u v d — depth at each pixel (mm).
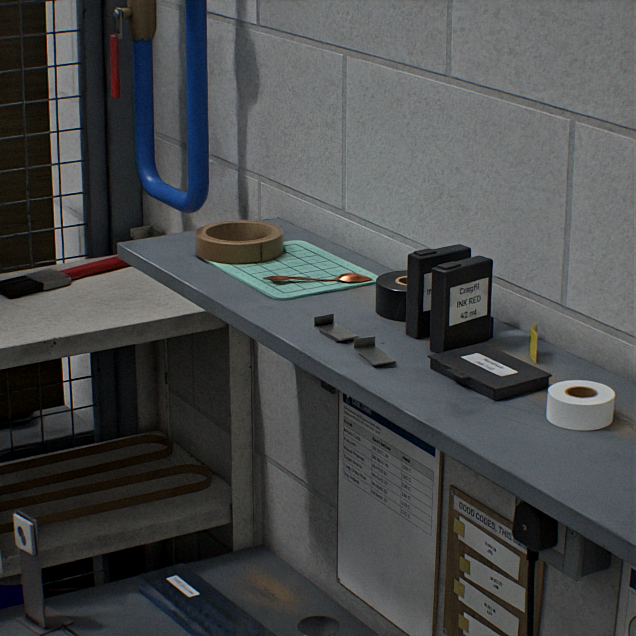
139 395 2426
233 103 2067
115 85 2134
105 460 2349
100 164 2322
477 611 1780
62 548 2094
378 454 1906
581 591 1613
